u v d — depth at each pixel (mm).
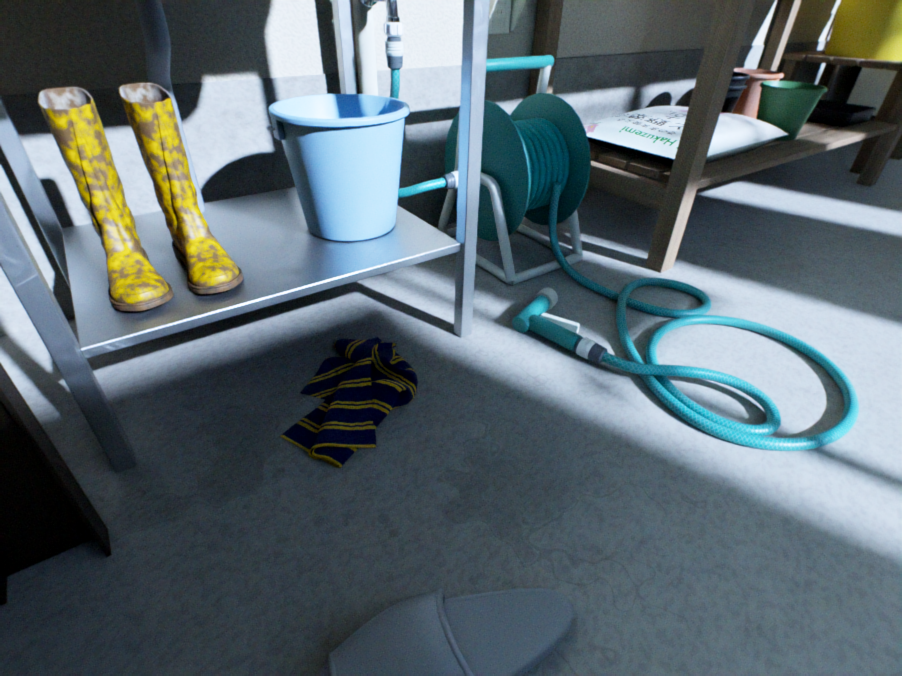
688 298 1040
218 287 644
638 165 1143
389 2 853
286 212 901
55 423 714
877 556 566
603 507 613
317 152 703
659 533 585
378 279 1084
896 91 1648
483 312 980
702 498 627
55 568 537
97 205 613
